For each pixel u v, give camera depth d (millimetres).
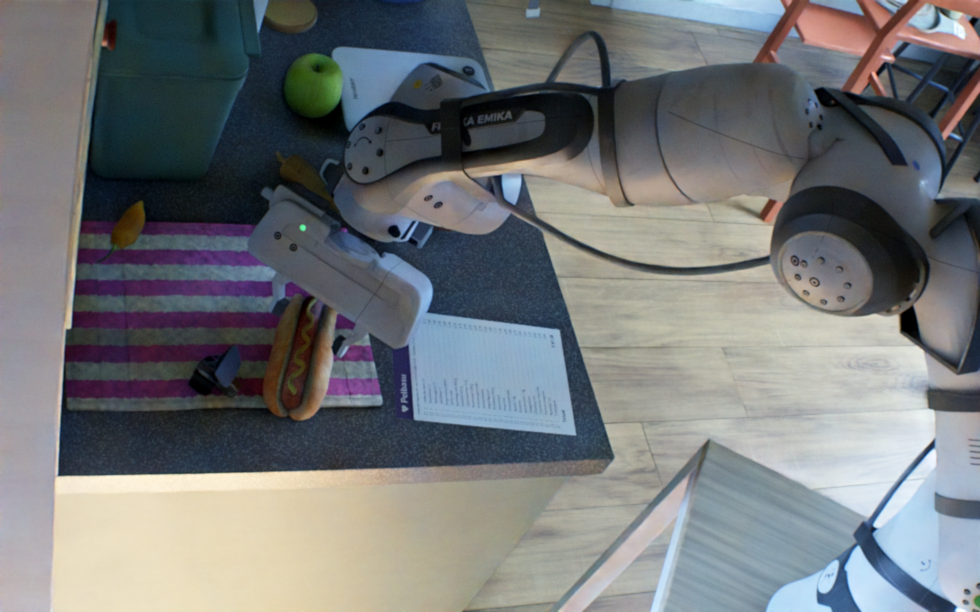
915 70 3971
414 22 1689
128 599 1376
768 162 870
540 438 1316
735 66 891
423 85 1127
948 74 4049
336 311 1324
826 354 2914
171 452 1155
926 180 863
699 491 1317
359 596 1517
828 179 840
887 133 869
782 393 2780
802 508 1351
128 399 1169
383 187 1024
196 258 1303
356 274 1212
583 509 2396
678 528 1312
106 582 1323
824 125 880
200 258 1305
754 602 1249
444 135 978
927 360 916
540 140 937
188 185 1368
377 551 1406
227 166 1406
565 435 1329
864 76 2763
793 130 859
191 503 1202
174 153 1317
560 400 1357
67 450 1117
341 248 1195
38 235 696
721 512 1309
